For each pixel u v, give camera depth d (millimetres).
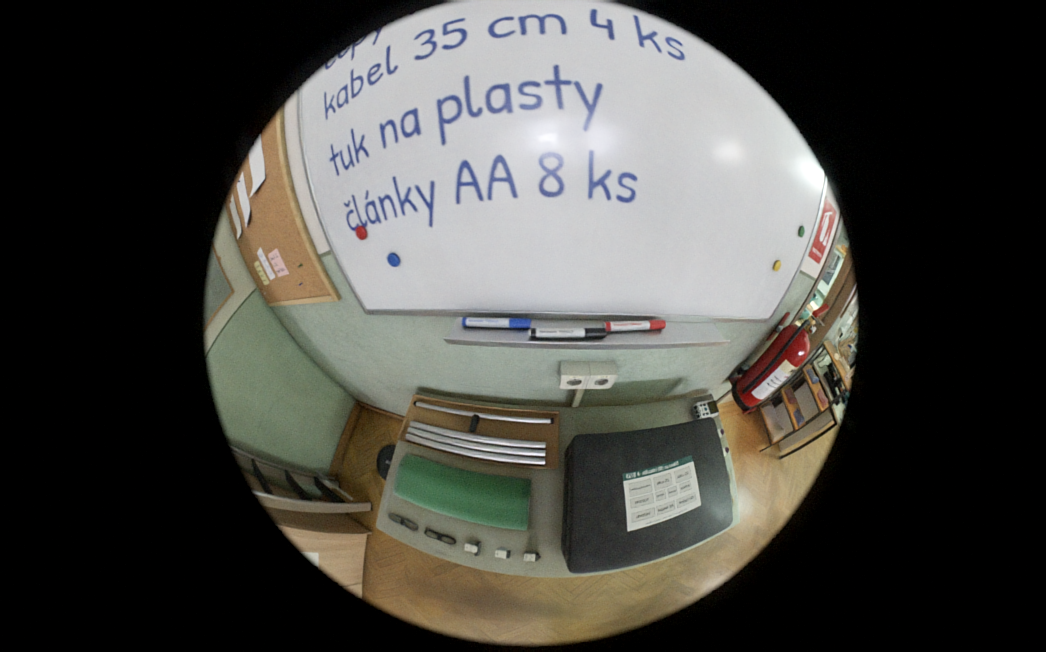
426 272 336
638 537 220
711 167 159
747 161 123
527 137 185
